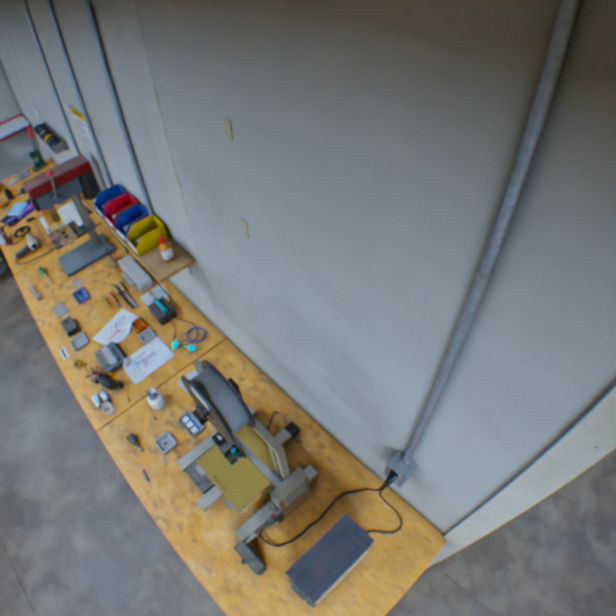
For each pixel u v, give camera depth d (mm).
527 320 559
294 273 1006
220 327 1795
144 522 2078
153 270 1485
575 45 320
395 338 840
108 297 1977
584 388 539
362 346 959
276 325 1286
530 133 391
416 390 890
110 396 1606
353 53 517
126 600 1796
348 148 634
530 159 413
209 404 837
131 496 2173
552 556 1891
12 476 2207
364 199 676
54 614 1710
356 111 577
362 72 526
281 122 716
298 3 525
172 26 780
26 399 2580
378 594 1131
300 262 954
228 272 1342
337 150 655
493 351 646
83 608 1748
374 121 564
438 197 561
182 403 1588
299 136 703
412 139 535
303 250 914
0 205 2585
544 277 500
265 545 1239
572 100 354
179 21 751
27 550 1920
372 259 752
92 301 1962
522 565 1879
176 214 1413
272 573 1180
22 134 3347
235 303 1462
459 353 714
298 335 1201
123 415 1550
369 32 478
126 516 2095
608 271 425
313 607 1082
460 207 542
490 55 389
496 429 749
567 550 1902
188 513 1305
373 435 1210
